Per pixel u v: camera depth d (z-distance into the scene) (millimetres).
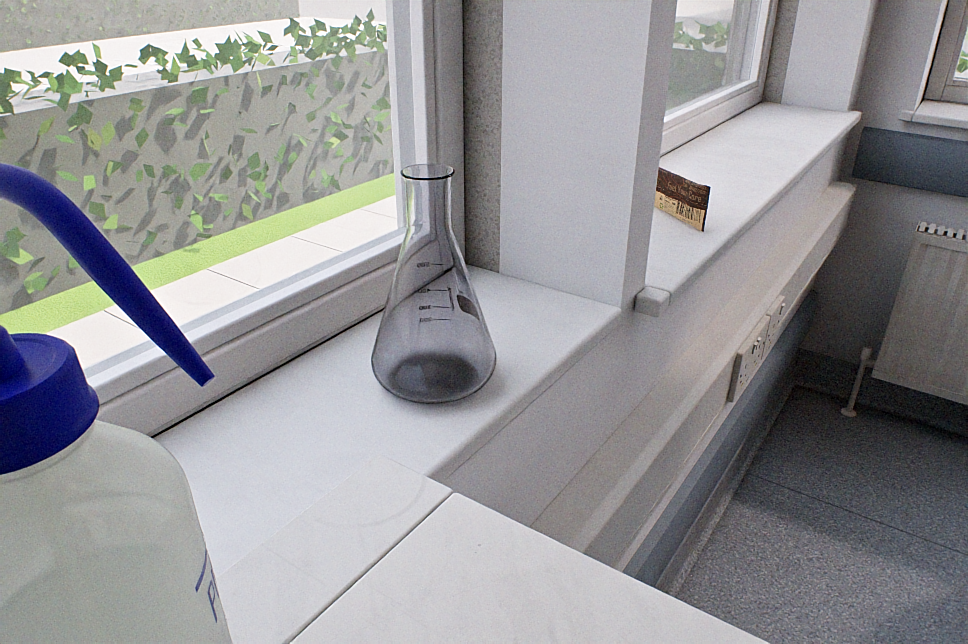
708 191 885
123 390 506
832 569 1438
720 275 1033
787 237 1368
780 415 1919
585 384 704
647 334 824
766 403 1783
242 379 589
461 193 775
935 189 1651
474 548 343
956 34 1675
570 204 712
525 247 766
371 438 529
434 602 314
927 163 1637
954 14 1661
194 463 502
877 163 1700
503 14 671
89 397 174
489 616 307
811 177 1446
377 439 528
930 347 1703
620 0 601
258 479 487
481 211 781
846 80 1577
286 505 465
